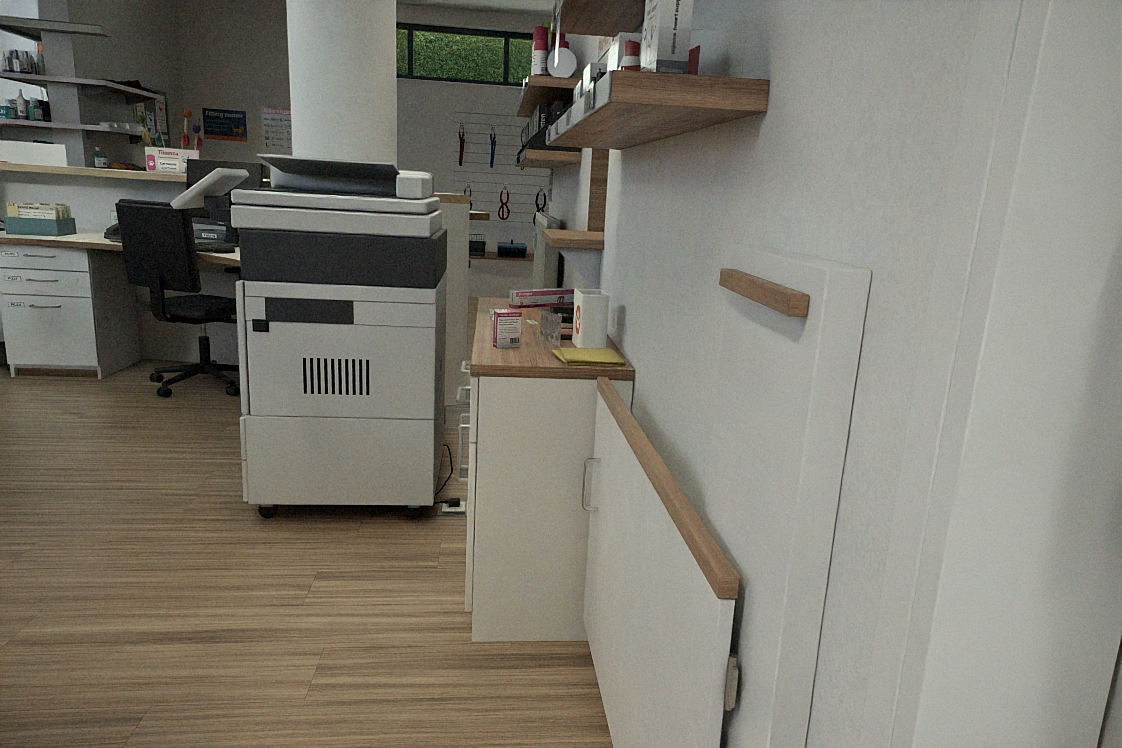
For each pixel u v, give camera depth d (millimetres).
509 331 2030
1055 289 558
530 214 8511
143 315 4679
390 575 2323
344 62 2870
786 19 974
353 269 2445
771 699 835
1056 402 579
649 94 1008
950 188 605
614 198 2284
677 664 1083
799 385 781
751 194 1079
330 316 2473
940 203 628
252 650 1934
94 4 6194
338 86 2884
